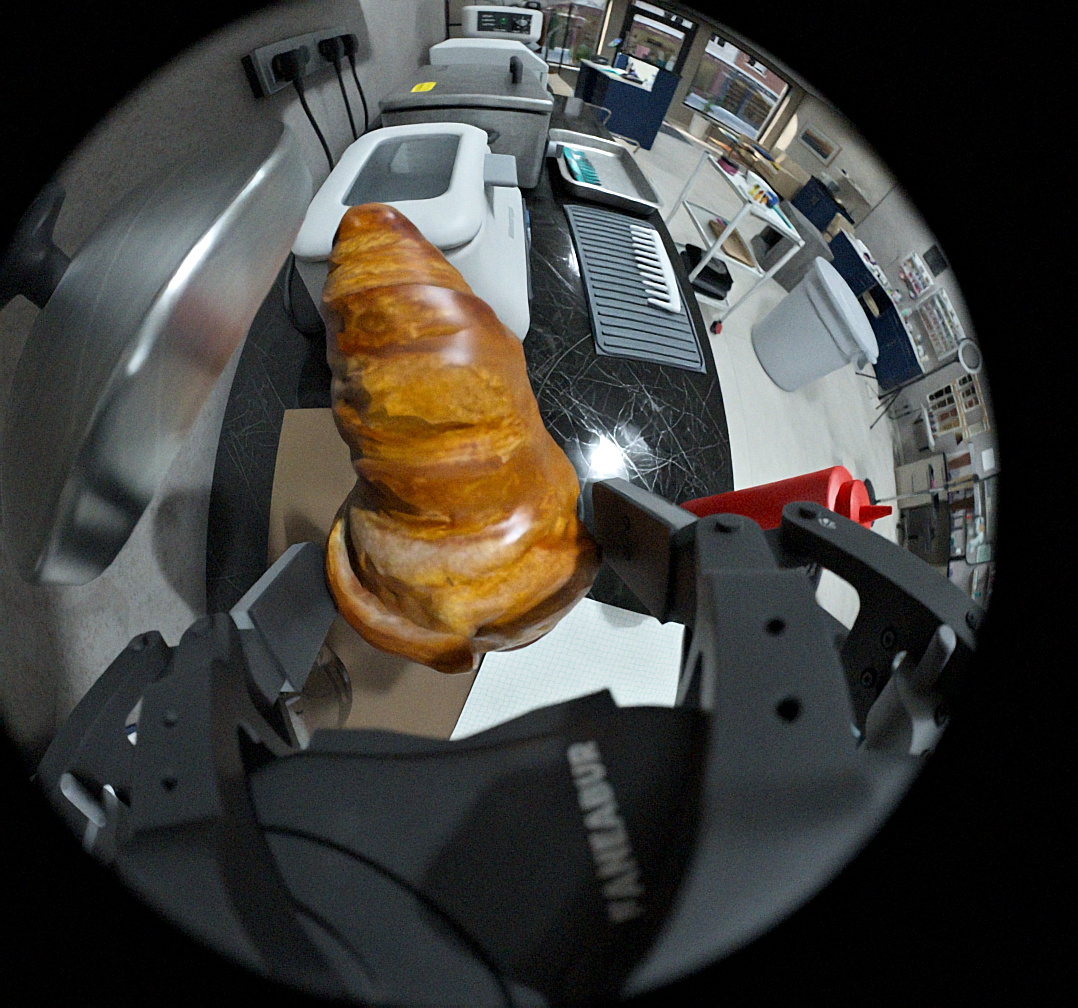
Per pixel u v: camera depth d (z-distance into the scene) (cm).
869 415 131.7
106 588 12.4
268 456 25.2
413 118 18.7
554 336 27.2
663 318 27.6
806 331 87.6
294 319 26.4
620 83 94.7
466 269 16.3
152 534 18.2
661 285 27.2
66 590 8.4
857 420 129.4
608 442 25.9
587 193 29.4
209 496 26.0
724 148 170.2
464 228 13.9
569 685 23.0
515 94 16.0
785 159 122.4
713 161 57.7
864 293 105.7
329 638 23.0
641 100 106.7
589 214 29.9
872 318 127.3
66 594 8.3
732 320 132.2
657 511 5.8
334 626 23.2
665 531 5.3
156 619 17.4
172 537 20.7
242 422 25.6
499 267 18.8
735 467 119.6
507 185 15.2
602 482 8.1
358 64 19.7
